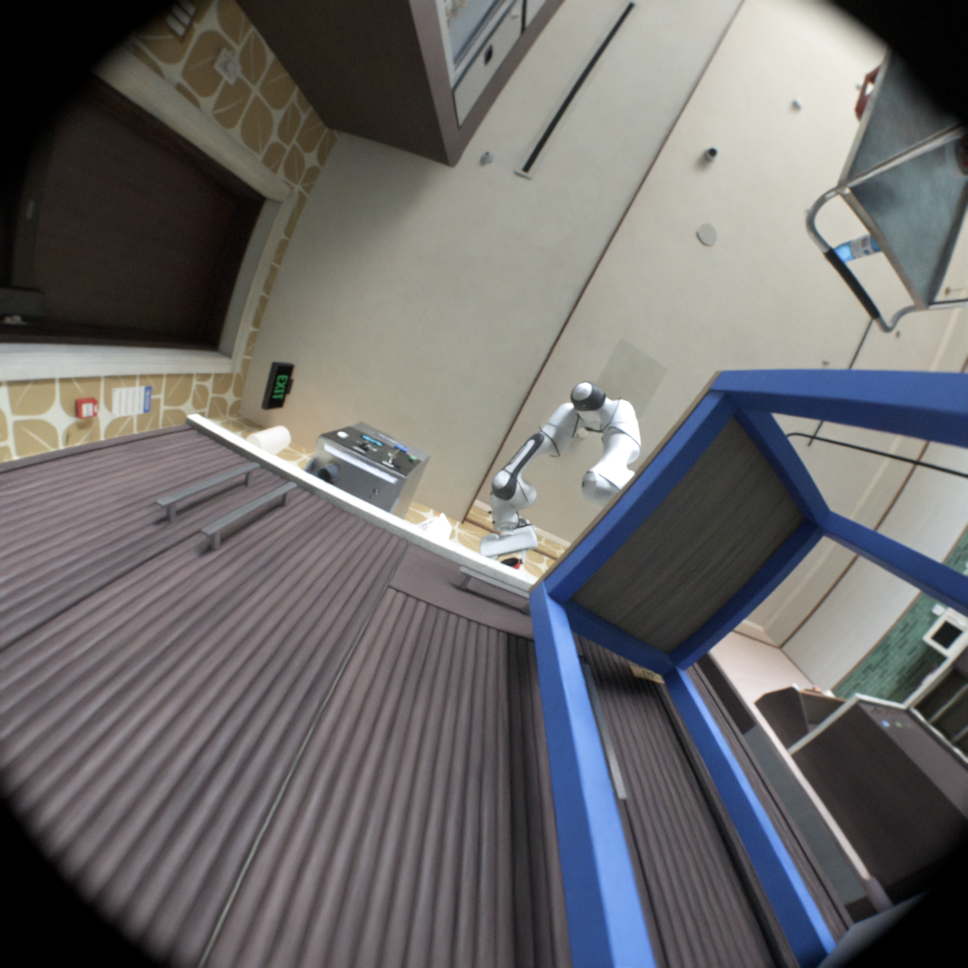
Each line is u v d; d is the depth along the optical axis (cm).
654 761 36.6
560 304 169.7
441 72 74.6
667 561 47.3
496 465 250.8
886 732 84.3
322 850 15.1
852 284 51.0
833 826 78.1
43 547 18.2
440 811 22.0
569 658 34.1
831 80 112.6
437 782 24.6
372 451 110.3
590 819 16.6
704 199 173.0
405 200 145.6
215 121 67.4
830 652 236.3
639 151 132.4
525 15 79.5
